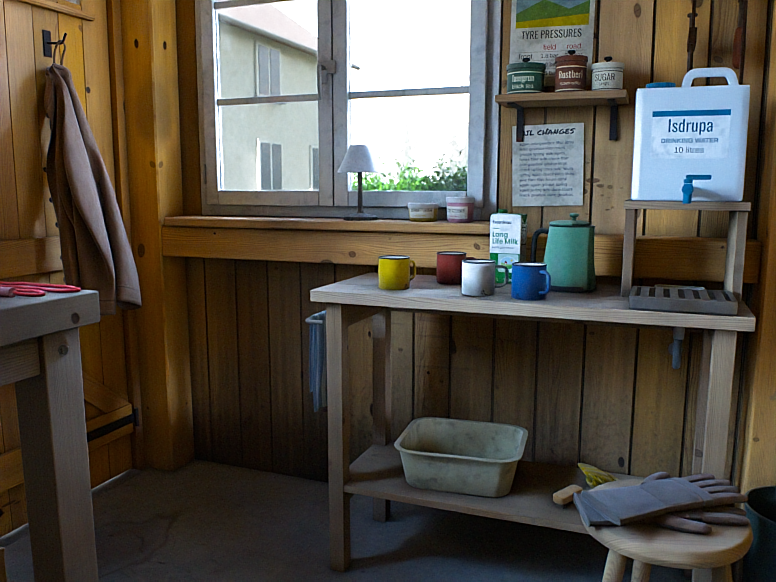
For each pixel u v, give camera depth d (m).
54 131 2.096
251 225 2.266
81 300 1.338
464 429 2.049
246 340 2.544
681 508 1.228
